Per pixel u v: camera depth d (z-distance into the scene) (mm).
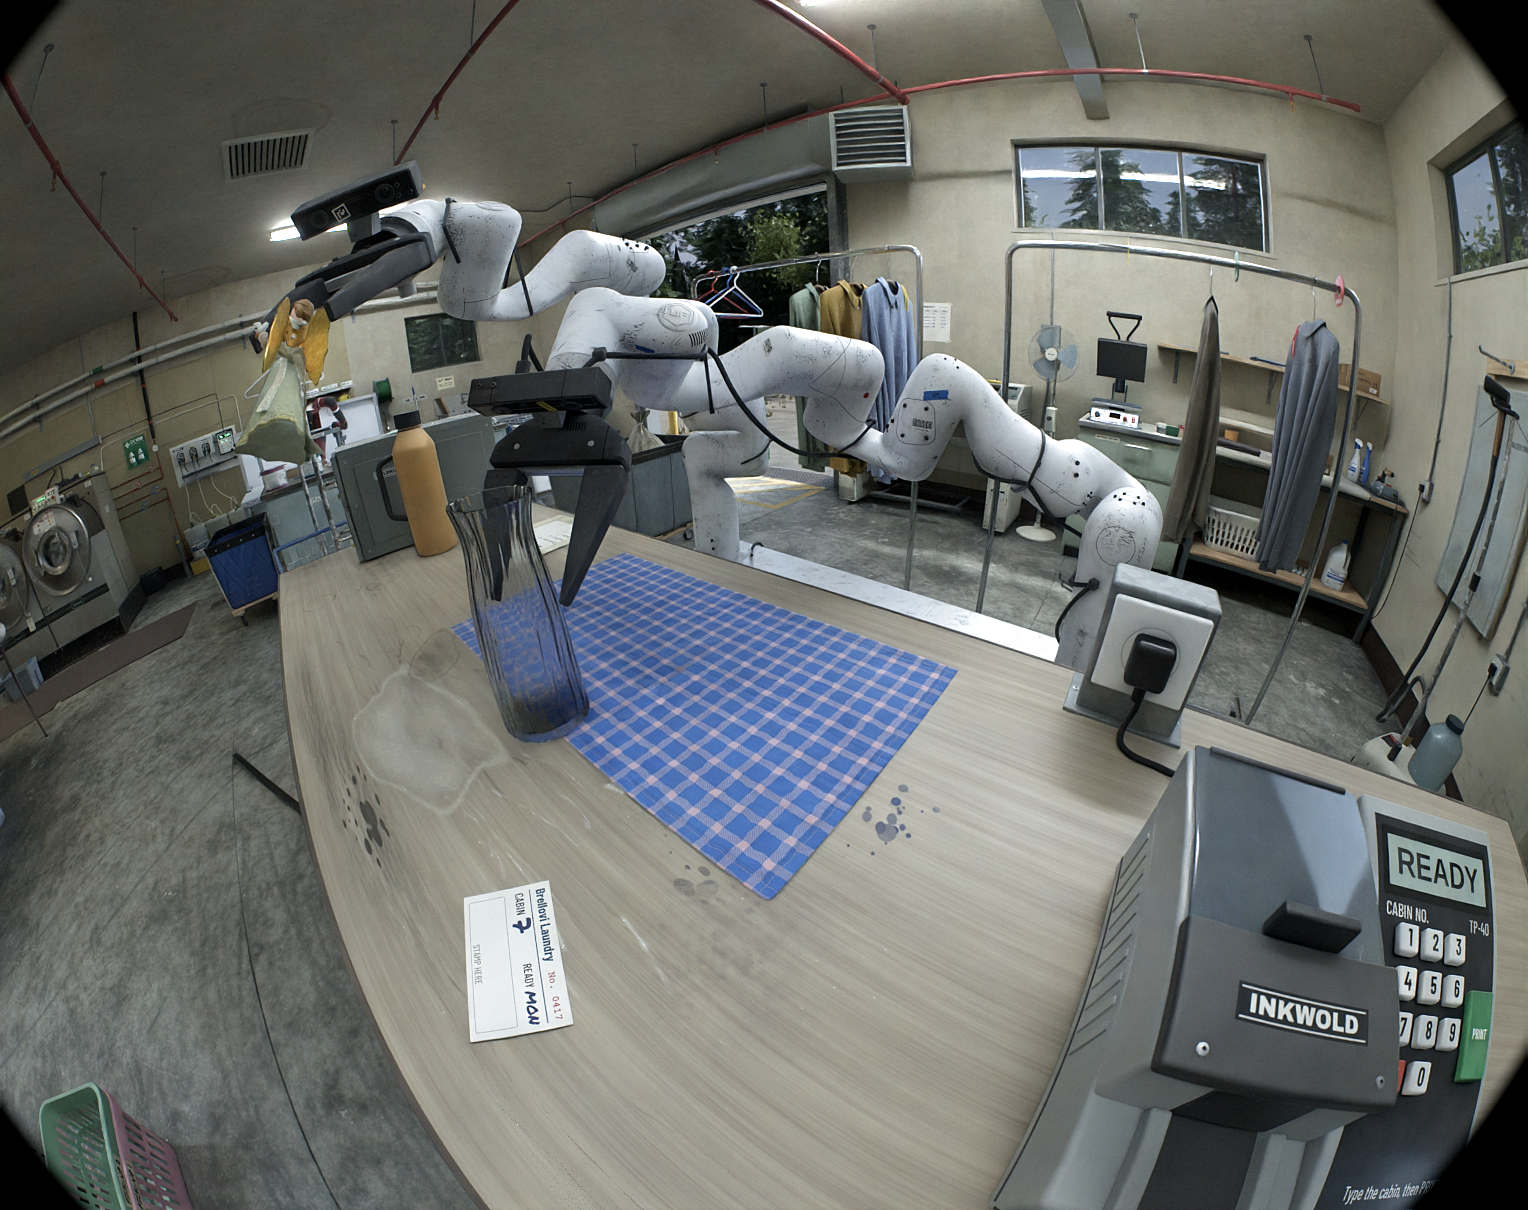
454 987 209
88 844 815
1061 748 358
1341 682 1438
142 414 3036
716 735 407
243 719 1719
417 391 5851
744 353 586
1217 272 1943
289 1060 571
